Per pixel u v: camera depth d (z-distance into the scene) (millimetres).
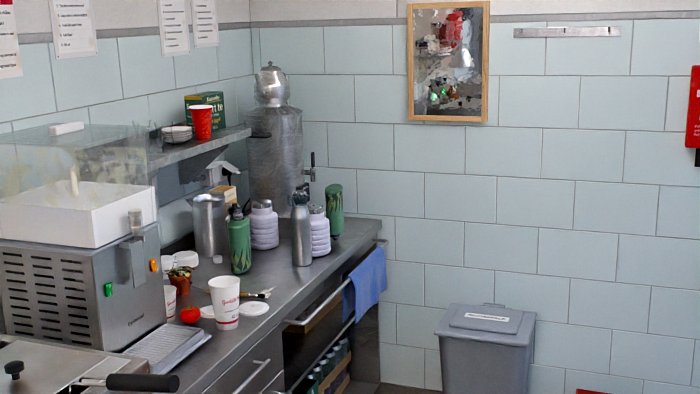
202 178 2764
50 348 1440
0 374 1341
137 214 1763
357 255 2844
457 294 3056
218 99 2613
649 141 2634
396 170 3017
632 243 2745
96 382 1301
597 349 2897
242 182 3117
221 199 2601
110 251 1750
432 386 3210
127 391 1335
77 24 2119
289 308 2220
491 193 2894
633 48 2576
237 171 2855
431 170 2961
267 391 2117
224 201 2627
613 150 2686
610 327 2856
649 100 2599
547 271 2891
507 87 2768
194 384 1735
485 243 2955
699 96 2501
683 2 2483
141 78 2421
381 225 3038
